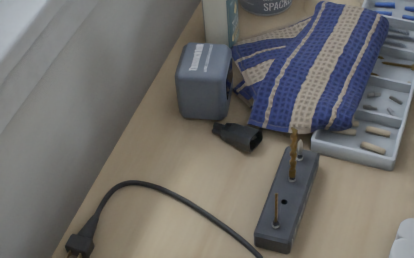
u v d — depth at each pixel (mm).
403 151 790
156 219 747
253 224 735
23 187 745
